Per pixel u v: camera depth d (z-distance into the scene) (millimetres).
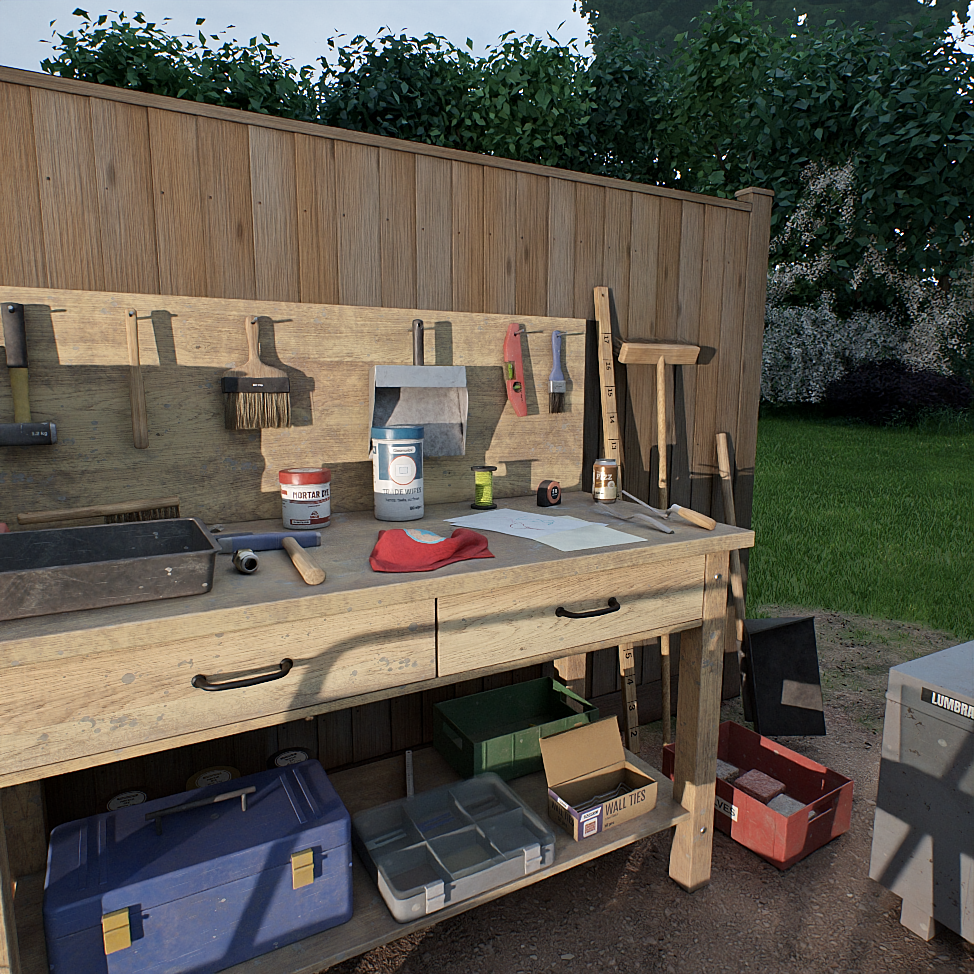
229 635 1035
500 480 1916
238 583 1109
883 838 1560
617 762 1823
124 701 977
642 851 1790
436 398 1748
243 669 1053
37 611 946
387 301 1777
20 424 1315
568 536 1441
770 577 4309
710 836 1647
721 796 1849
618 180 2065
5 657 863
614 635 1412
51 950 1042
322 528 1524
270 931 1206
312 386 1629
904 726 1499
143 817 1254
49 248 1415
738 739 2149
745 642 2347
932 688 1441
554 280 2011
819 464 9830
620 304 2143
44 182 1396
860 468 9494
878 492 7466
